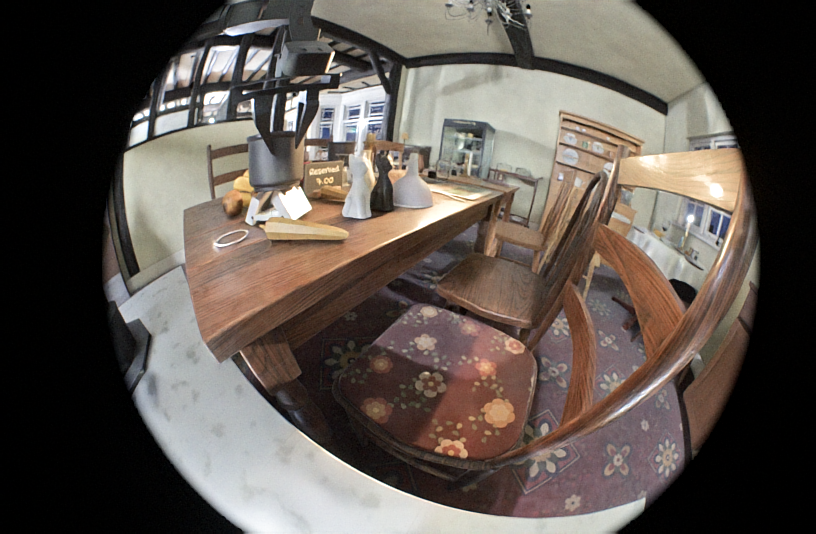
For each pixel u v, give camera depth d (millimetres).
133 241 531
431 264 1837
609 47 976
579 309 326
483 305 655
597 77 1699
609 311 1431
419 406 347
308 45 111
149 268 764
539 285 802
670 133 1320
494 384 403
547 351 1055
